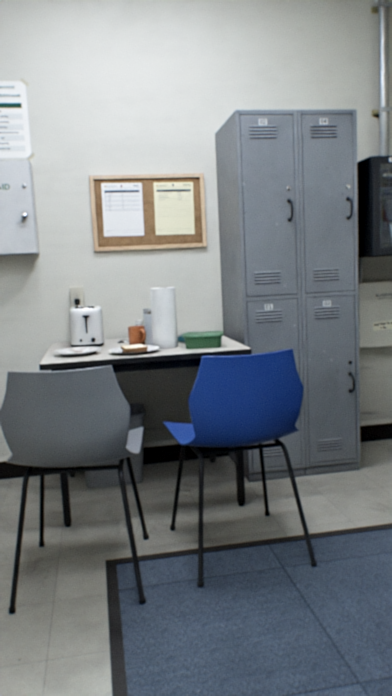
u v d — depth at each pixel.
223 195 3.043
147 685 1.528
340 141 2.795
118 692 1.504
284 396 2.019
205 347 2.588
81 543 2.361
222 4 3.068
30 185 2.872
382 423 3.528
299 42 3.161
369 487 2.797
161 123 3.089
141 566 2.151
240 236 2.769
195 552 2.231
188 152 3.132
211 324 3.270
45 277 3.084
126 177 3.073
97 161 3.057
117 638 1.727
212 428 1.987
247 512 2.580
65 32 2.953
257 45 3.125
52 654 1.673
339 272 2.876
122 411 1.866
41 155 3.005
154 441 3.297
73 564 2.191
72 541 2.383
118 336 3.188
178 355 2.463
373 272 3.398
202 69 3.091
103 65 3.003
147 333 2.806
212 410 1.965
